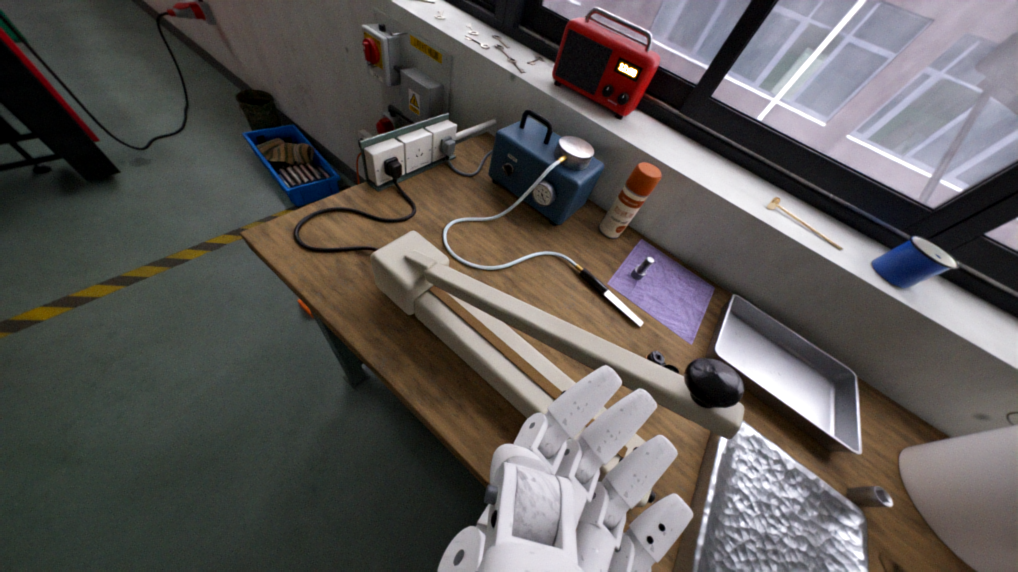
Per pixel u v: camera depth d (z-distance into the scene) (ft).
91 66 6.474
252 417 3.642
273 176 5.763
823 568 1.597
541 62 3.285
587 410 0.385
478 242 2.422
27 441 3.129
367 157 2.322
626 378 1.116
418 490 3.595
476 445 1.593
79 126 4.382
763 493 1.731
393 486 3.564
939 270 2.082
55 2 7.463
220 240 4.852
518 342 1.750
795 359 2.456
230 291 4.434
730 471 1.754
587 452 0.399
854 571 1.583
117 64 6.694
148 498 3.083
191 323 4.079
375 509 3.413
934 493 1.889
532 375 1.641
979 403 2.202
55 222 4.447
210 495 3.190
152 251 4.516
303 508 3.288
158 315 4.047
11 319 3.674
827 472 1.958
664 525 0.397
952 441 1.965
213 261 4.635
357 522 3.319
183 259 4.545
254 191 5.561
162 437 3.366
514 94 3.054
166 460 3.269
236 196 5.409
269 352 4.086
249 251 4.860
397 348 1.792
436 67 3.402
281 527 3.170
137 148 5.415
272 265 1.919
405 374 1.718
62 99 4.373
